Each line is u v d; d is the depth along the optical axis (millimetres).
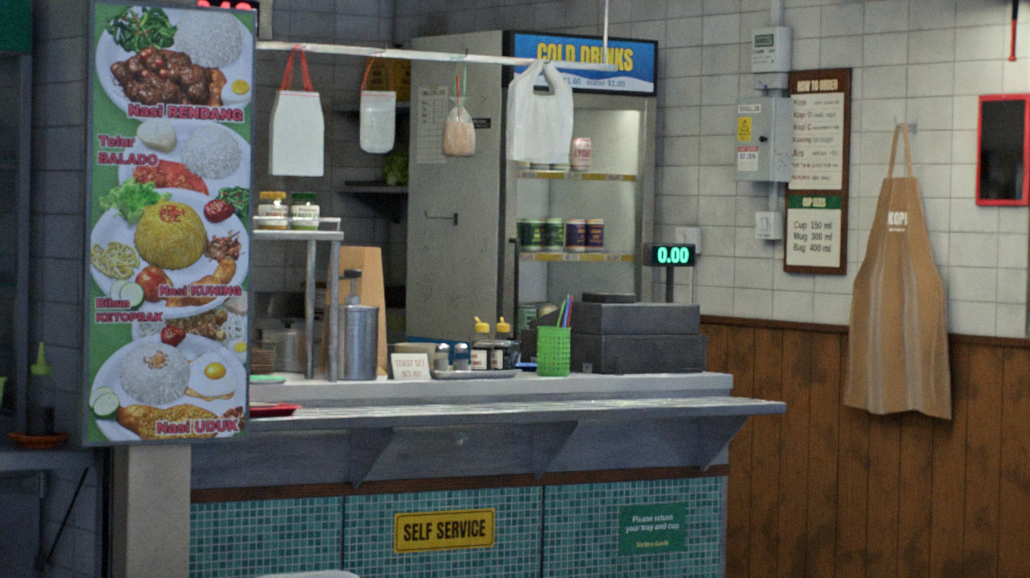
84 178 5256
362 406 6156
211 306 5422
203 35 5386
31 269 5788
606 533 6582
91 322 5266
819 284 7803
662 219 8477
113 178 5281
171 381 5375
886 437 7539
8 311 5902
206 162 5402
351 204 9874
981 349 7205
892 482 7517
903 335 7425
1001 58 7146
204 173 5400
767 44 7916
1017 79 7093
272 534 6022
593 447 6555
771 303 7997
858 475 7644
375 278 6416
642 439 6644
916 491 7430
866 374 7566
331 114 9808
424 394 6242
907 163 7380
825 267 7755
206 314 5416
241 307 5463
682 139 8385
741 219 8124
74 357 5585
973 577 7231
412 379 6260
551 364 6503
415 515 6247
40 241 5745
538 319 6898
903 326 7422
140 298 5327
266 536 6013
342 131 9839
